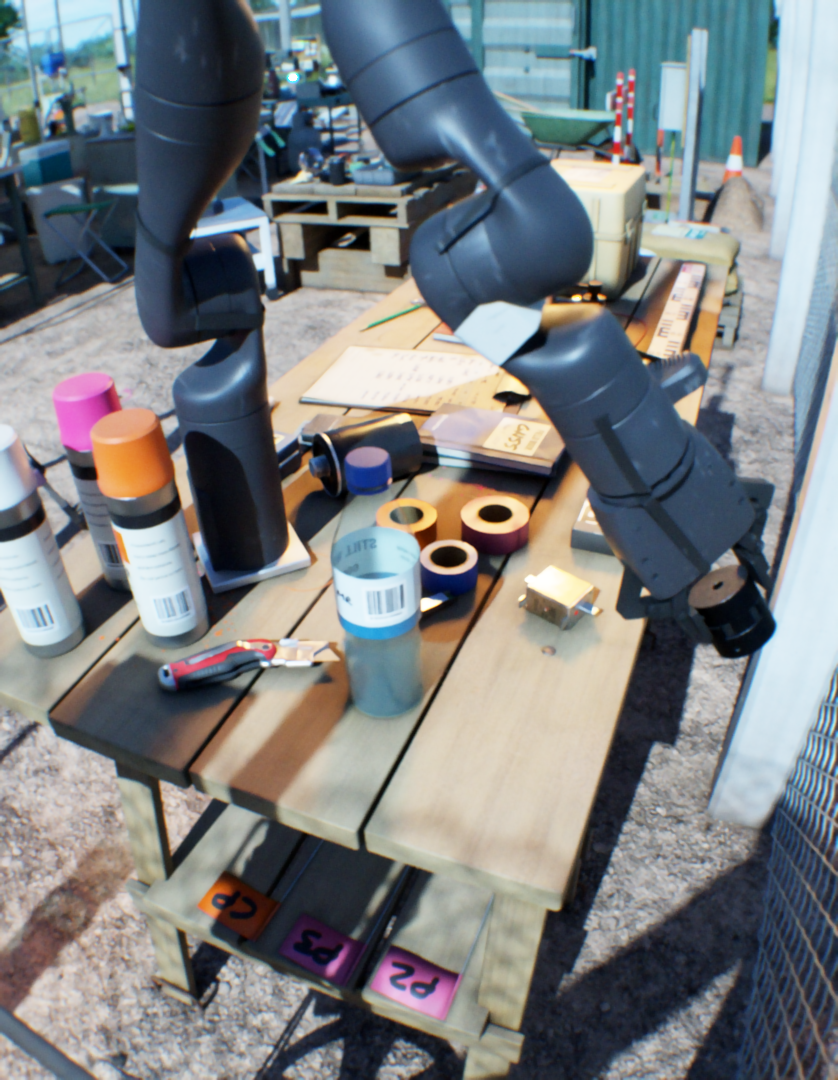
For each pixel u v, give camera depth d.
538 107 7.443
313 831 0.615
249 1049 1.147
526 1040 1.151
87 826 1.497
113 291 4.283
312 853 1.105
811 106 2.297
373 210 4.422
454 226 0.406
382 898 1.045
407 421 0.955
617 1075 1.092
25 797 1.551
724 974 1.212
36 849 1.449
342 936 0.999
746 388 2.975
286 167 7.248
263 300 3.955
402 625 0.622
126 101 11.856
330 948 0.985
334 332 3.538
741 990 1.185
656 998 1.191
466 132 0.381
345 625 0.630
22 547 0.678
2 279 3.992
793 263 2.632
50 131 8.319
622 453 0.482
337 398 1.172
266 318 3.735
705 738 1.628
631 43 6.824
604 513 0.533
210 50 0.444
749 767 1.359
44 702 0.705
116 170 4.532
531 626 0.769
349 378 1.228
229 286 0.665
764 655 1.222
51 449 2.773
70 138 7.461
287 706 0.697
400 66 0.371
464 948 0.982
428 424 1.049
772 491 0.574
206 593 0.826
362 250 3.952
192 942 1.301
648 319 1.423
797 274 2.648
